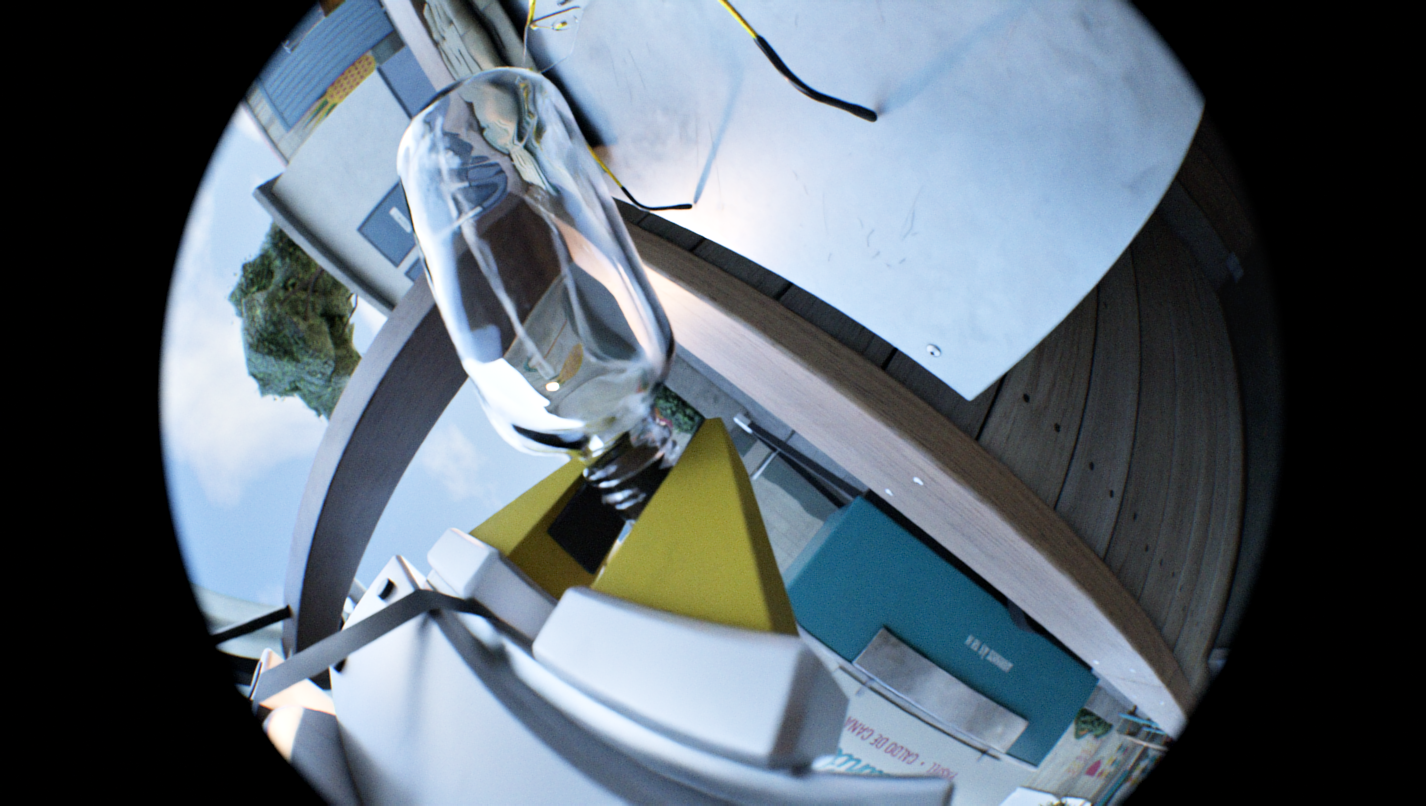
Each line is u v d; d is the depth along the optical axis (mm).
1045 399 209
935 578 1829
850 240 138
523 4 90
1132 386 188
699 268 277
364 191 1961
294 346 2856
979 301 109
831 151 106
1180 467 135
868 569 1963
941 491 215
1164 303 200
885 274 139
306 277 3282
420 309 360
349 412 327
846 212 127
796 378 257
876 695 1566
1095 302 228
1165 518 128
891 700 1539
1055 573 152
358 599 511
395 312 380
